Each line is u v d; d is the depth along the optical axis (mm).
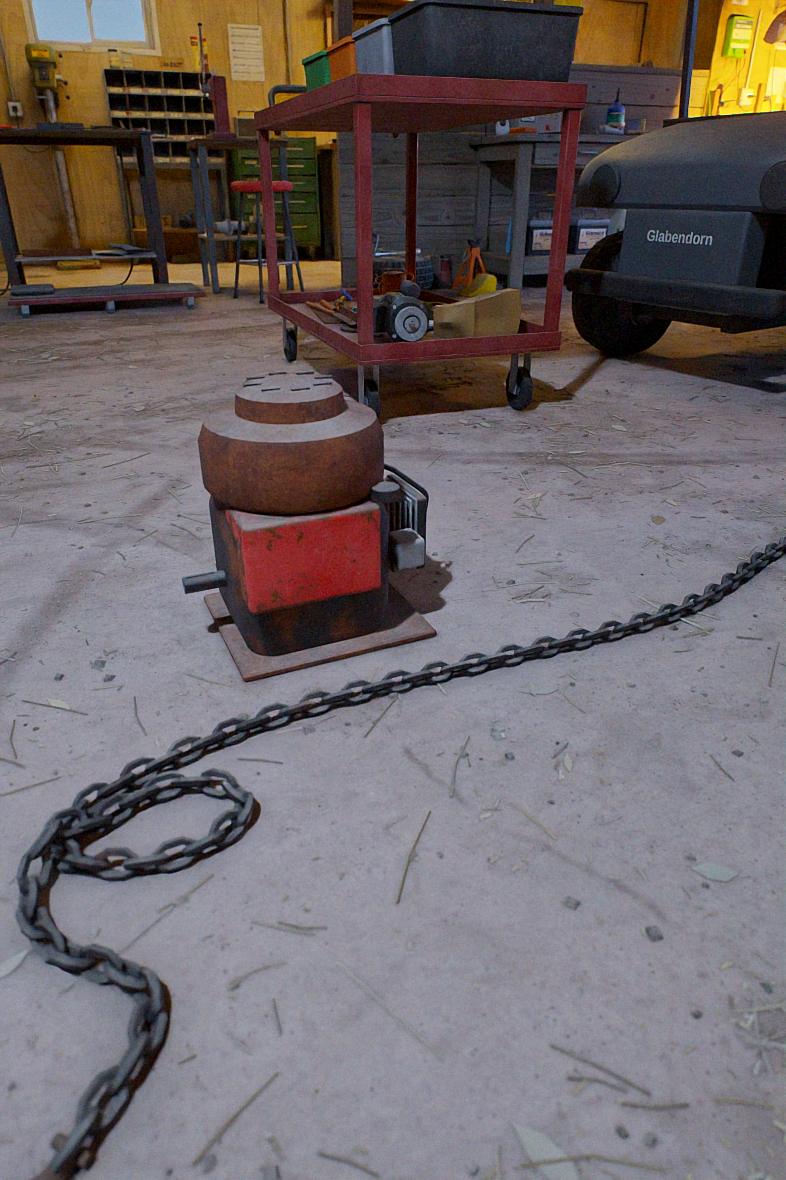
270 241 2751
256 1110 561
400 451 1943
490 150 4699
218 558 1120
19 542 1452
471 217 5084
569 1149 538
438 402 2378
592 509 1596
